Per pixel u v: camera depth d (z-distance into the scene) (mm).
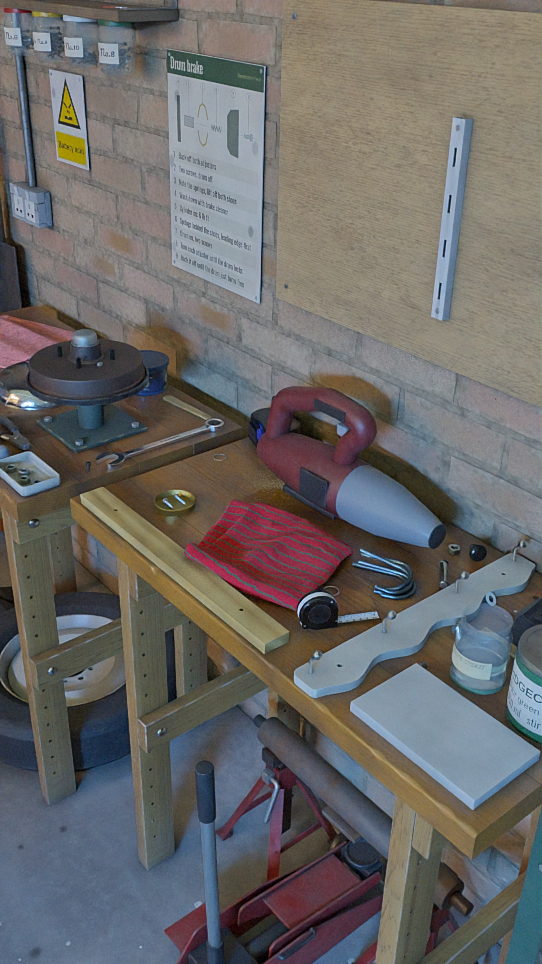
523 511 1446
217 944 1622
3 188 2542
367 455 1696
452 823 1042
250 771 2201
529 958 1056
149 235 2045
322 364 1716
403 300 1483
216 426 1844
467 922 1392
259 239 1739
